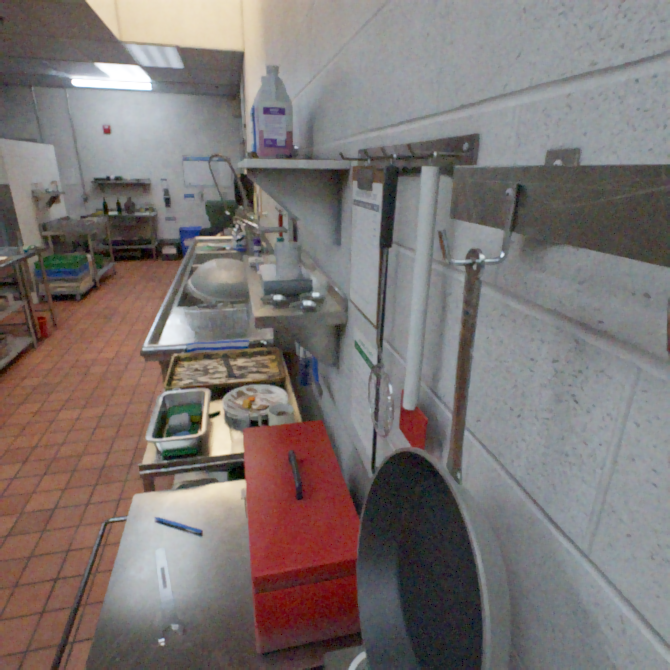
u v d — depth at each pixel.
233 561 0.990
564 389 0.414
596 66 0.354
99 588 1.933
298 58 1.692
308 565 0.754
